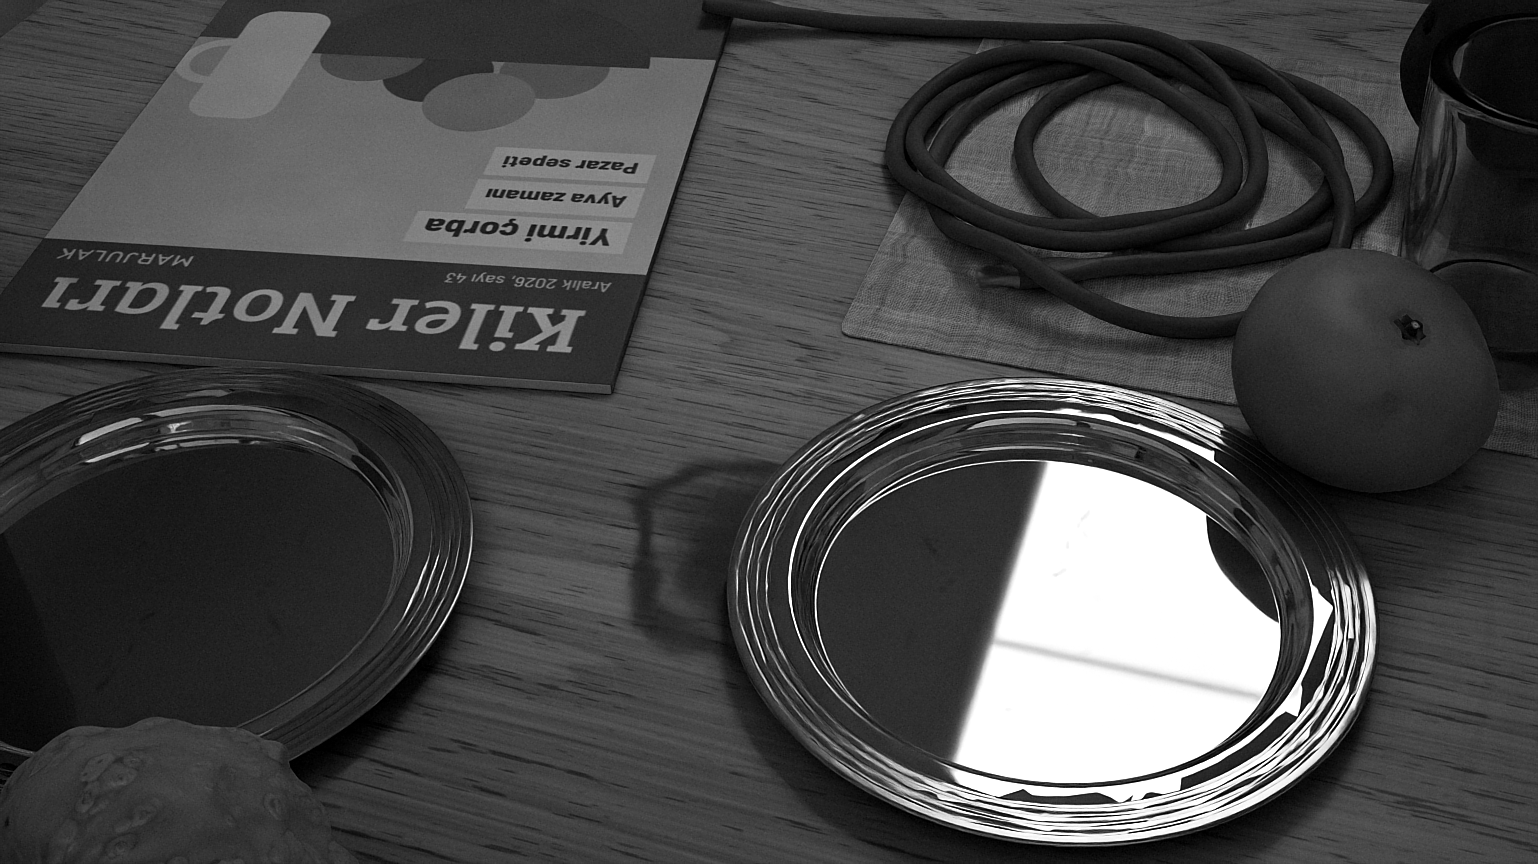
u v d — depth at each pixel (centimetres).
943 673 43.8
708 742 42.5
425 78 65.6
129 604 46.3
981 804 39.8
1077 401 50.1
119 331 54.6
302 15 69.5
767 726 42.8
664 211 58.7
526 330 54.1
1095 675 43.6
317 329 54.4
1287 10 68.5
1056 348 53.2
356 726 43.2
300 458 50.4
